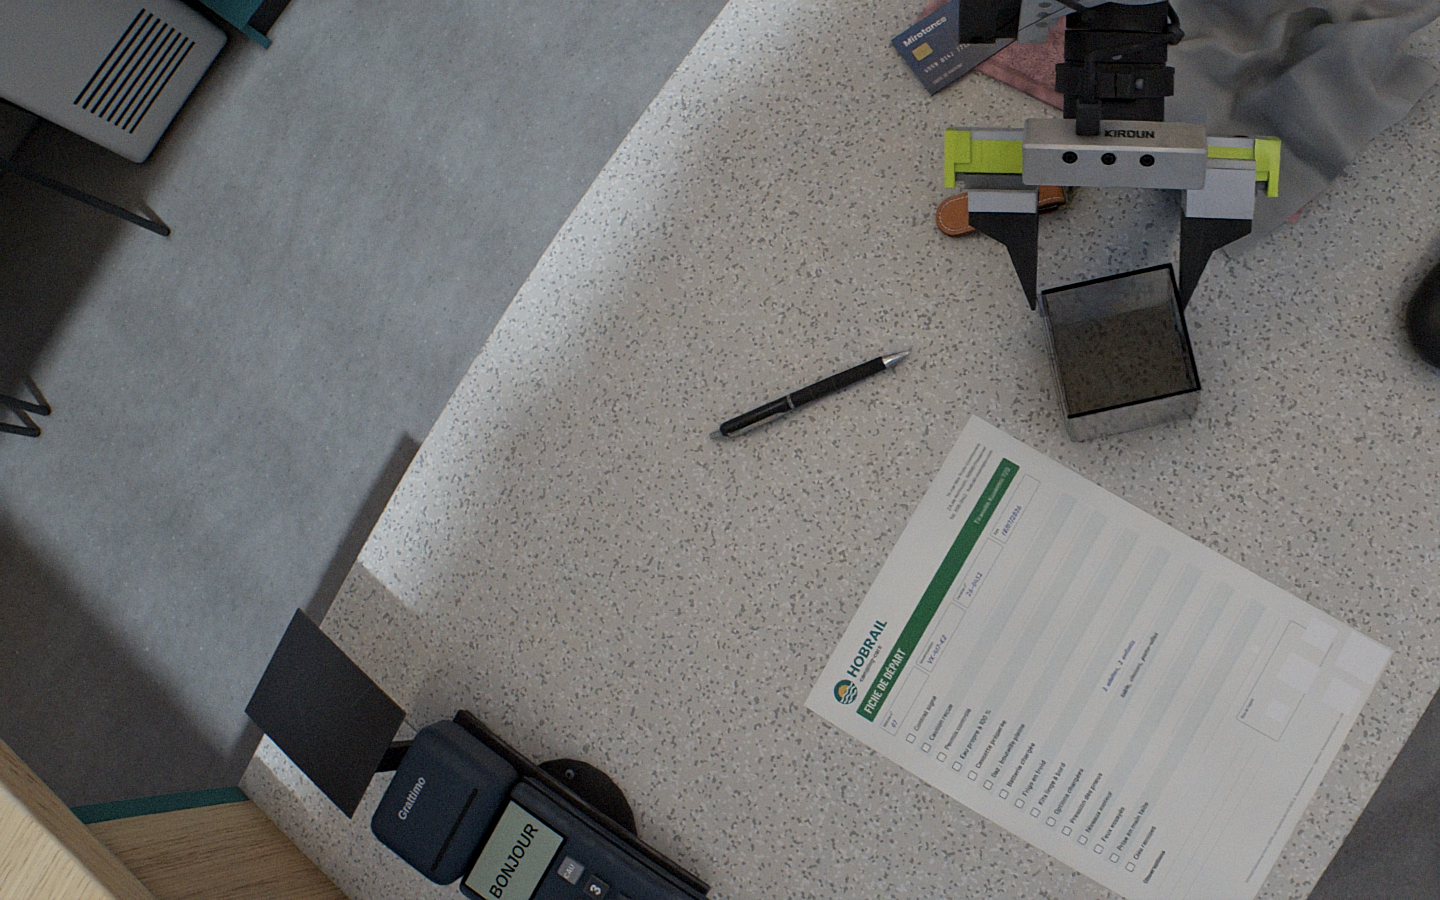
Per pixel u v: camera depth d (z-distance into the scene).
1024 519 0.729
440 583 0.728
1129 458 0.736
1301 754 0.702
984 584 0.723
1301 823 0.695
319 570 1.655
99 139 1.670
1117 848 0.694
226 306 1.740
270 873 0.645
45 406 1.716
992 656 0.715
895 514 0.732
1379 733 0.704
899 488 0.735
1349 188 0.765
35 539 1.671
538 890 0.611
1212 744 0.704
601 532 0.733
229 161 1.791
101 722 1.611
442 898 0.690
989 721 0.709
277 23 1.841
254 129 1.801
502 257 1.740
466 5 1.828
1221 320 0.751
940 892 0.691
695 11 1.809
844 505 0.734
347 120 1.796
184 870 0.583
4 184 1.801
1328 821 0.695
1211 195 0.650
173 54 1.722
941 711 0.710
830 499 0.734
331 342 1.723
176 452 1.695
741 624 0.721
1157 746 0.704
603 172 0.777
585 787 0.698
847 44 0.790
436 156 1.777
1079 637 0.716
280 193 1.776
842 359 0.750
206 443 1.697
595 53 1.801
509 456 0.743
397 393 1.704
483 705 0.713
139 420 1.707
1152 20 0.615
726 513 0.734
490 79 1.799
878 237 0.764
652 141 0.781
